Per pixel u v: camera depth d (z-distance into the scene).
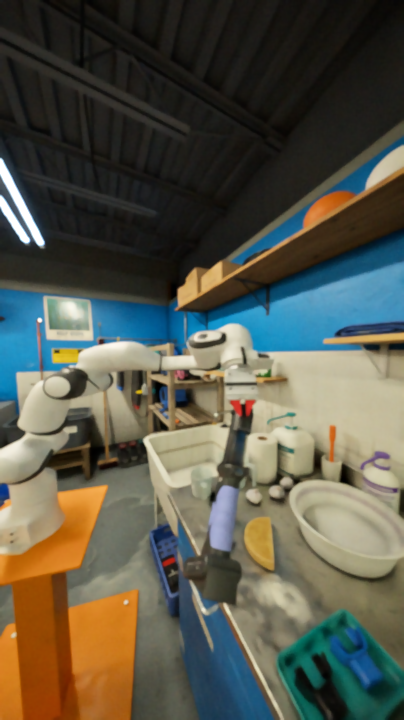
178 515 0.636
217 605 0.477
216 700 0.513
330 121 0.957
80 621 0.896
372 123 0.827
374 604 0.403
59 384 0.510
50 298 2.182
